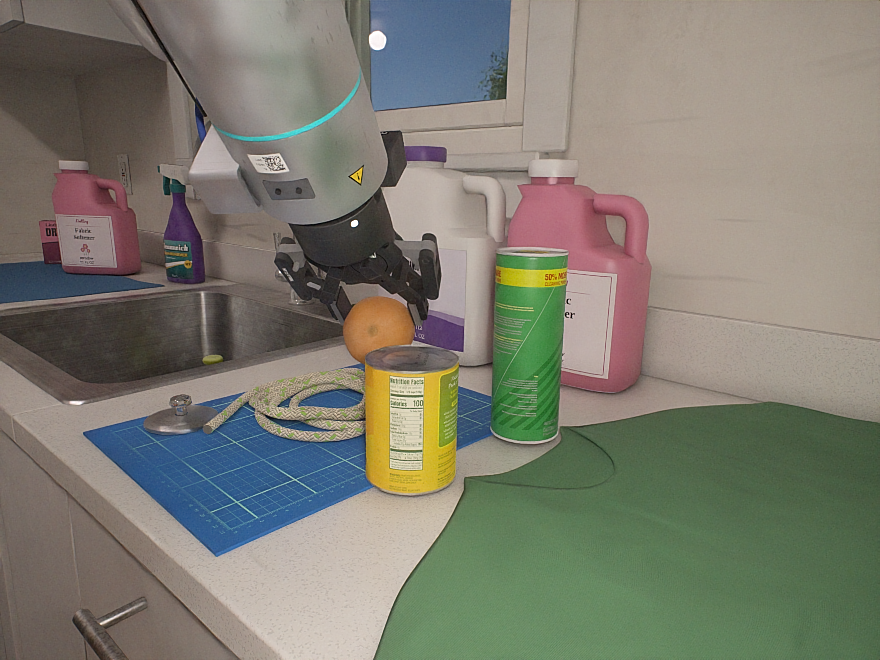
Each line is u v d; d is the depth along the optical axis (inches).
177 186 53.92
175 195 54.18
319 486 18.74
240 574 14.72
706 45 27.22
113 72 68.07
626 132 30.22
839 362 25.13
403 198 32.58
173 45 12.16
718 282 28.47
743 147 26.87
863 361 24.58
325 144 14.00
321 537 16.26
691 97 27.96
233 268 56.55
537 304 20.82
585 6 30.61
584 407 26.22
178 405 22.98
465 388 28.01
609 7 29.82
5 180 72.14
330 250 17.29
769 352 26.79
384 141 19.60
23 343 42.57
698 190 28.39
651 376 30.62
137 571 18.79
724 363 28.13
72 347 44.84
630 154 30.26
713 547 15.92
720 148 27.49
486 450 21.75
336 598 13.92
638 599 13.85
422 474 18.24
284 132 13.40
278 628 12.98
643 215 26.65
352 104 14.03
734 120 26.94
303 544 15.94
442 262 30.84
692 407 26.20
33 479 25.59
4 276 56.91
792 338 26.11
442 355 19.23
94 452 21.12
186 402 23.13
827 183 25.06
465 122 39.75
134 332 47.95
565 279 21.32
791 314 26.68
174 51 12.35
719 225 28.03
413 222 32.03
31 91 72.60
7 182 72.31
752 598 14.02
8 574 33.13
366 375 18.43
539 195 28.45
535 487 18.68
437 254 19.60
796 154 25.61
